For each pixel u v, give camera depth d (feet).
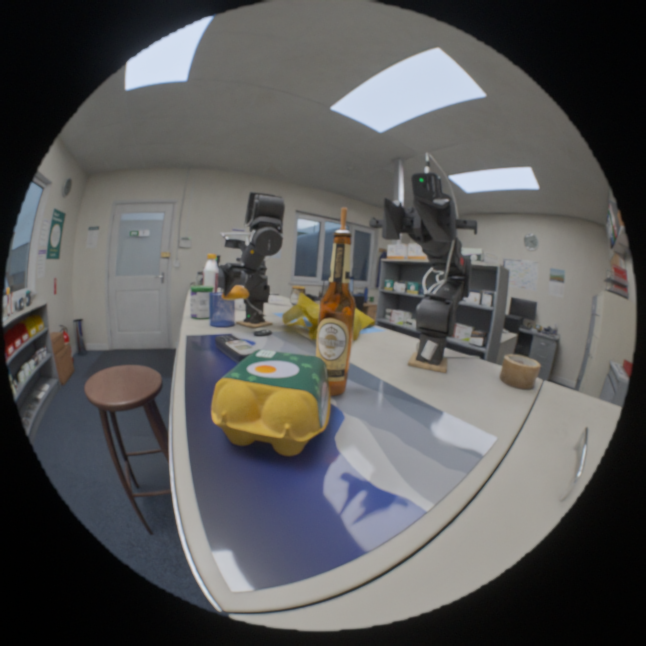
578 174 2.628
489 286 5.158
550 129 1.957
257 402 0.659
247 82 3.532
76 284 6.531
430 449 0.687
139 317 8.644
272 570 0.252
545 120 1.777
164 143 5.754
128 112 3.008
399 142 6.209
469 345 4.887
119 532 1.113
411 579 0.205
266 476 0.555
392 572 0.243
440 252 1.238
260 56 2.573
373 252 15.099
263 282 2.290
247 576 0.219
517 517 0.264
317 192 11.945
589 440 0.340
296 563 0.281
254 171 9.584
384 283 7.619
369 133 5.999
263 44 2.139
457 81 2.482
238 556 0.273
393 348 1.960
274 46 2.264
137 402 1.748
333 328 0.998
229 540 0.314
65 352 4.573
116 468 1.538
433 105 3.787
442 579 0.170
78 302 6.722
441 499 0.452
